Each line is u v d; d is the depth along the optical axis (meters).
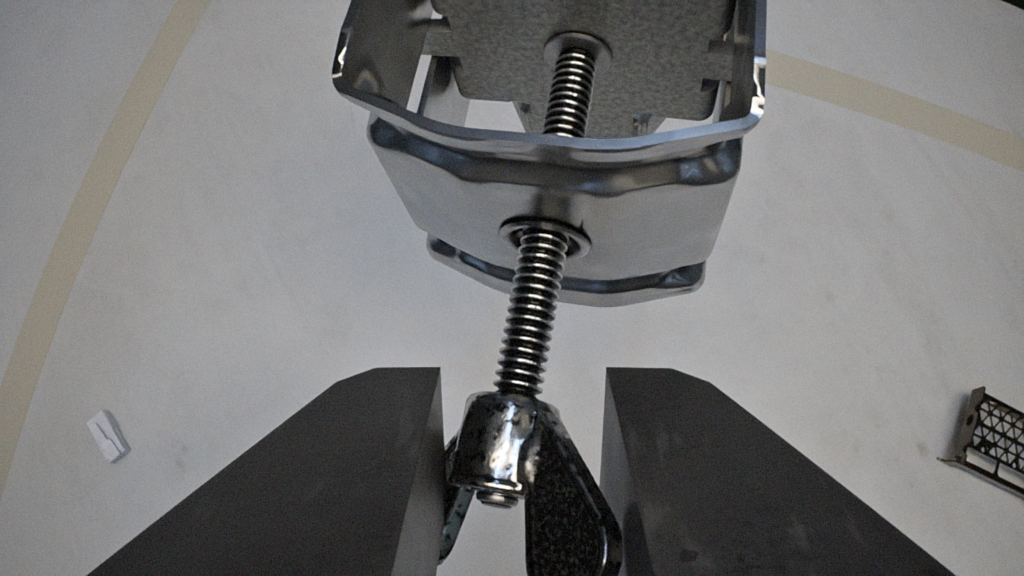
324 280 0.328
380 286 0.327
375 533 0.071
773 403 0.308
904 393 0.308
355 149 0.348
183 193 0.343
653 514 0.074
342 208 0.339
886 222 0.333
